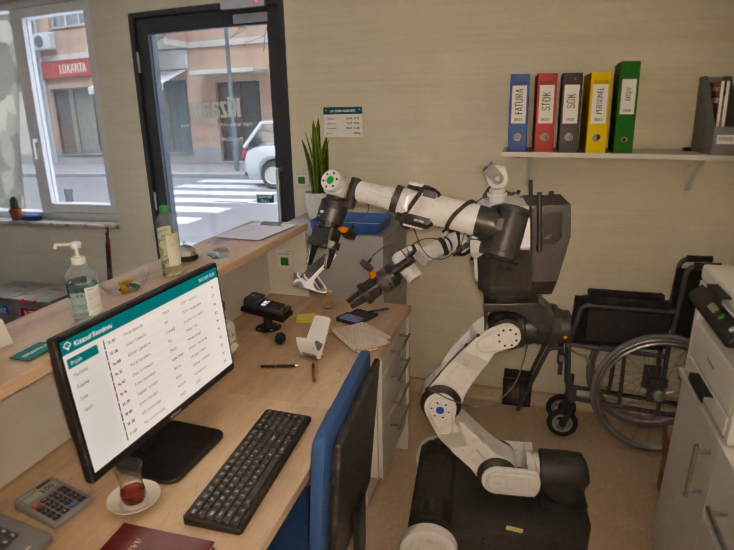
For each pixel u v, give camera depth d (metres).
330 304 2.292
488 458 1.910
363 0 2.540
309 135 2.817
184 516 1.090
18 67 3.324
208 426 1.446
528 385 2.588
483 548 1.821
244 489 1.167
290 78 2.756
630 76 2.060
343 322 2.134
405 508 2.158
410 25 2.513
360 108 2.694
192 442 1.355
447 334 2.922
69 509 1.115
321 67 2.693
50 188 3.528
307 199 2.696
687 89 2.259
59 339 0.979
